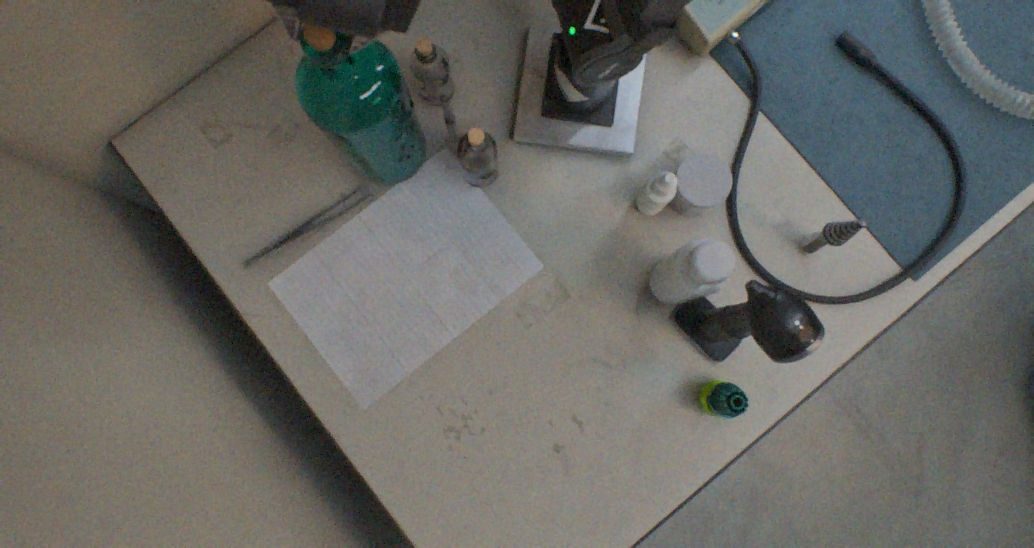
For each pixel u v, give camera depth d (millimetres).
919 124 674
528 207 665
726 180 616
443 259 658
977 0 692
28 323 447
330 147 674
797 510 1490
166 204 667
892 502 1492
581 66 523
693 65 685
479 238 660
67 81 580
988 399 1523
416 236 661
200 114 679
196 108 680
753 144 674
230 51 690
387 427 636
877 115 676
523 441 634
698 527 1486
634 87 667
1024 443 1509
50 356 443
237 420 626
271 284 655
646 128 676
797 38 687
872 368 1533
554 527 623
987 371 1531
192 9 608
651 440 634
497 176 670
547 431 635
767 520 1487
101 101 627
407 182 668
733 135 675
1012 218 663
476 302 652
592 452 633
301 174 671
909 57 684
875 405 1521
